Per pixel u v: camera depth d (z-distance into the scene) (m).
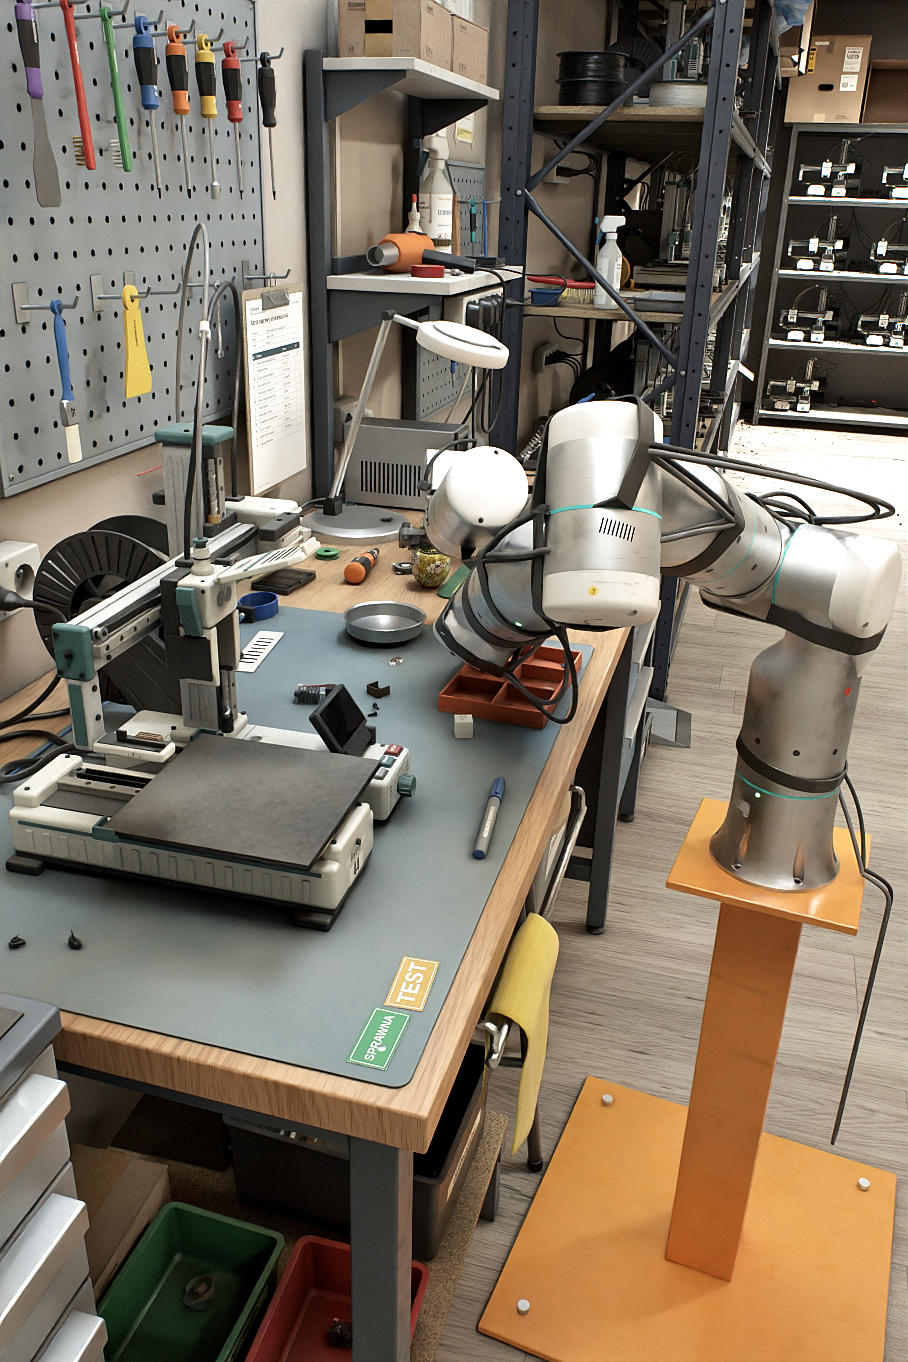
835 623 1.167
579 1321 1.535
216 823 0.897
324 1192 1.425
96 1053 0.799
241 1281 1.383
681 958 2.306
